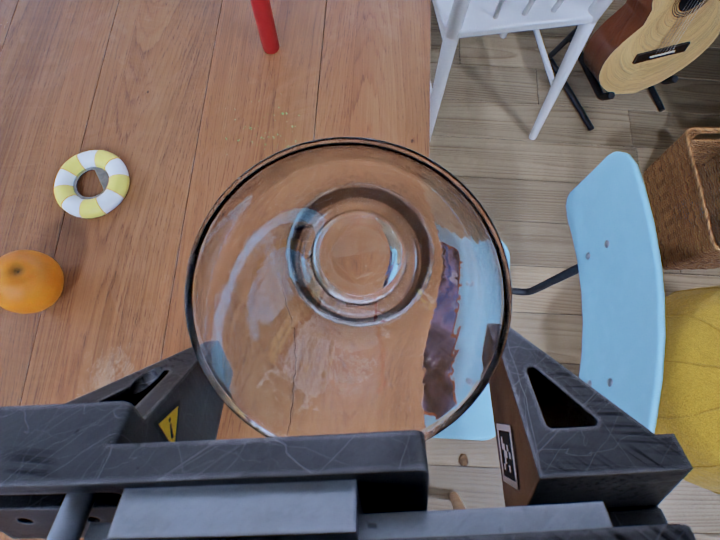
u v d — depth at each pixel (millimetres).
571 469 94
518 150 1409
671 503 1143
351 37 618
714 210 1310
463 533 71
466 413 767
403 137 577
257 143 573
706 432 880
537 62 1499
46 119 580
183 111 585
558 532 63
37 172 560
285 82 598
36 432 82
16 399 487
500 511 73
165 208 548
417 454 73
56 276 488
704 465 907
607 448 96
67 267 527
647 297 496
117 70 601
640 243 514
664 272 1308
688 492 1150
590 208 617
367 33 620
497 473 1159
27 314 512
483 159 1400
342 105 589
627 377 505
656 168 1322
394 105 590
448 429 759
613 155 550
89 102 588
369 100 592
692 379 903
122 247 535
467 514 73
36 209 547
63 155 567
